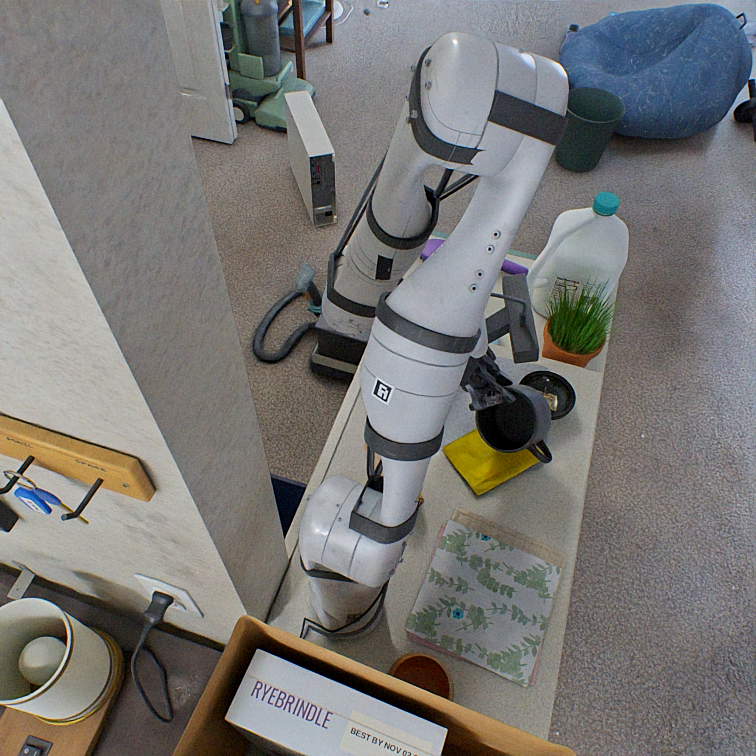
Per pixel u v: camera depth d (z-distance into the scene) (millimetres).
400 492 611
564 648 1787
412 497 626
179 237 387
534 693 871
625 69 3175
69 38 259
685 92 2798
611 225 1208
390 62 3365
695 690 1738
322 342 2226
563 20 3668
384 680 593
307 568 706
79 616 1020
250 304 2432
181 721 944
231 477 598
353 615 800
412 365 550
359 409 1108
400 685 585
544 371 1115
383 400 572
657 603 1865
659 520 2007
